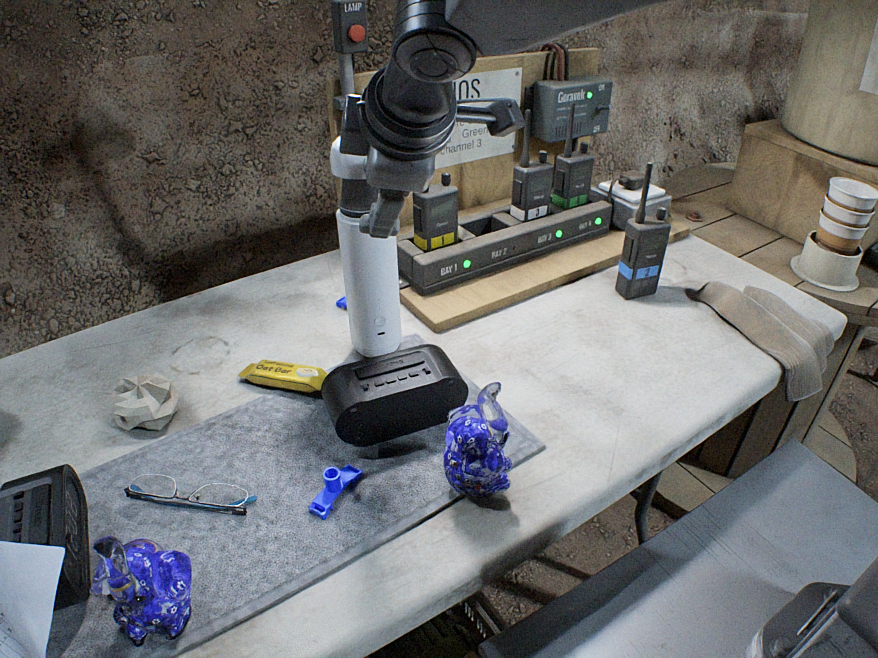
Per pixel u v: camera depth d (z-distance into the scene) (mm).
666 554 614
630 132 1960
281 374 654
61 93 1051
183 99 1208
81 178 1142
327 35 1328
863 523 628
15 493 451
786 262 1003
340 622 443
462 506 537
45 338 1164
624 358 714
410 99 351
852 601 339
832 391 1252
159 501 524
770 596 563
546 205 884
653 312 796
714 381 676
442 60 303
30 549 393
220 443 595
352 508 530
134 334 761
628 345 735
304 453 585
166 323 781
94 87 1087
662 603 567
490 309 792
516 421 621
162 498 534
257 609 446
